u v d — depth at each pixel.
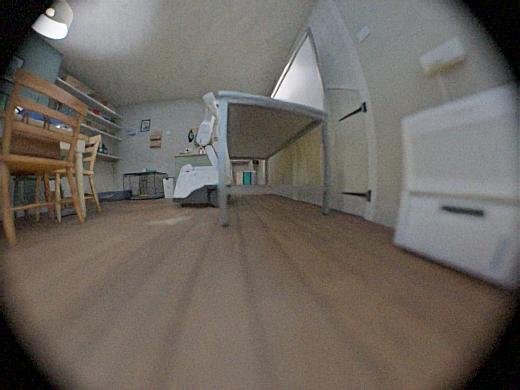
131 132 1.813
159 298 0.156
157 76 1.296
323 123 0.668
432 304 0.078
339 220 0.619
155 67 1.117
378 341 0.074
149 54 0.875
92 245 0.250
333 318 0.129
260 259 0.318
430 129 0.152
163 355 0.070
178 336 0.100
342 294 0.171
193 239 0.429
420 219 0.198
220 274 0.252
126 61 0.819
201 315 0.142
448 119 0.106
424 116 0.157
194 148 2.240
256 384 0.057
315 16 0.547
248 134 1.036
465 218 0.095
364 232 0.426
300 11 0.591
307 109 0.615
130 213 0.757
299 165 1.362
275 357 0.086
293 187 0.646
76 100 0.256
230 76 1.649
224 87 1.922
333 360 0.071
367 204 0.580
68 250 0.177
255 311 0.159
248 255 0.339
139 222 0.568
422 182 0.193
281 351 0.093
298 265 0.282
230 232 0.516
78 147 0.438
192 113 2.123
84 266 0.155
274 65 1.433
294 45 1.004
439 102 0.173
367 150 0.552
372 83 0.411
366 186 0.586
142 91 1.497
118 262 0.218
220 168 0.544
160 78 1.358
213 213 0.862
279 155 1.958
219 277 0.241
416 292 0.114
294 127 0.879
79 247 0.213
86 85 0.789
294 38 0.941
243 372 0.069
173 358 0.071
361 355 0.066
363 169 0.597
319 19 0.529
